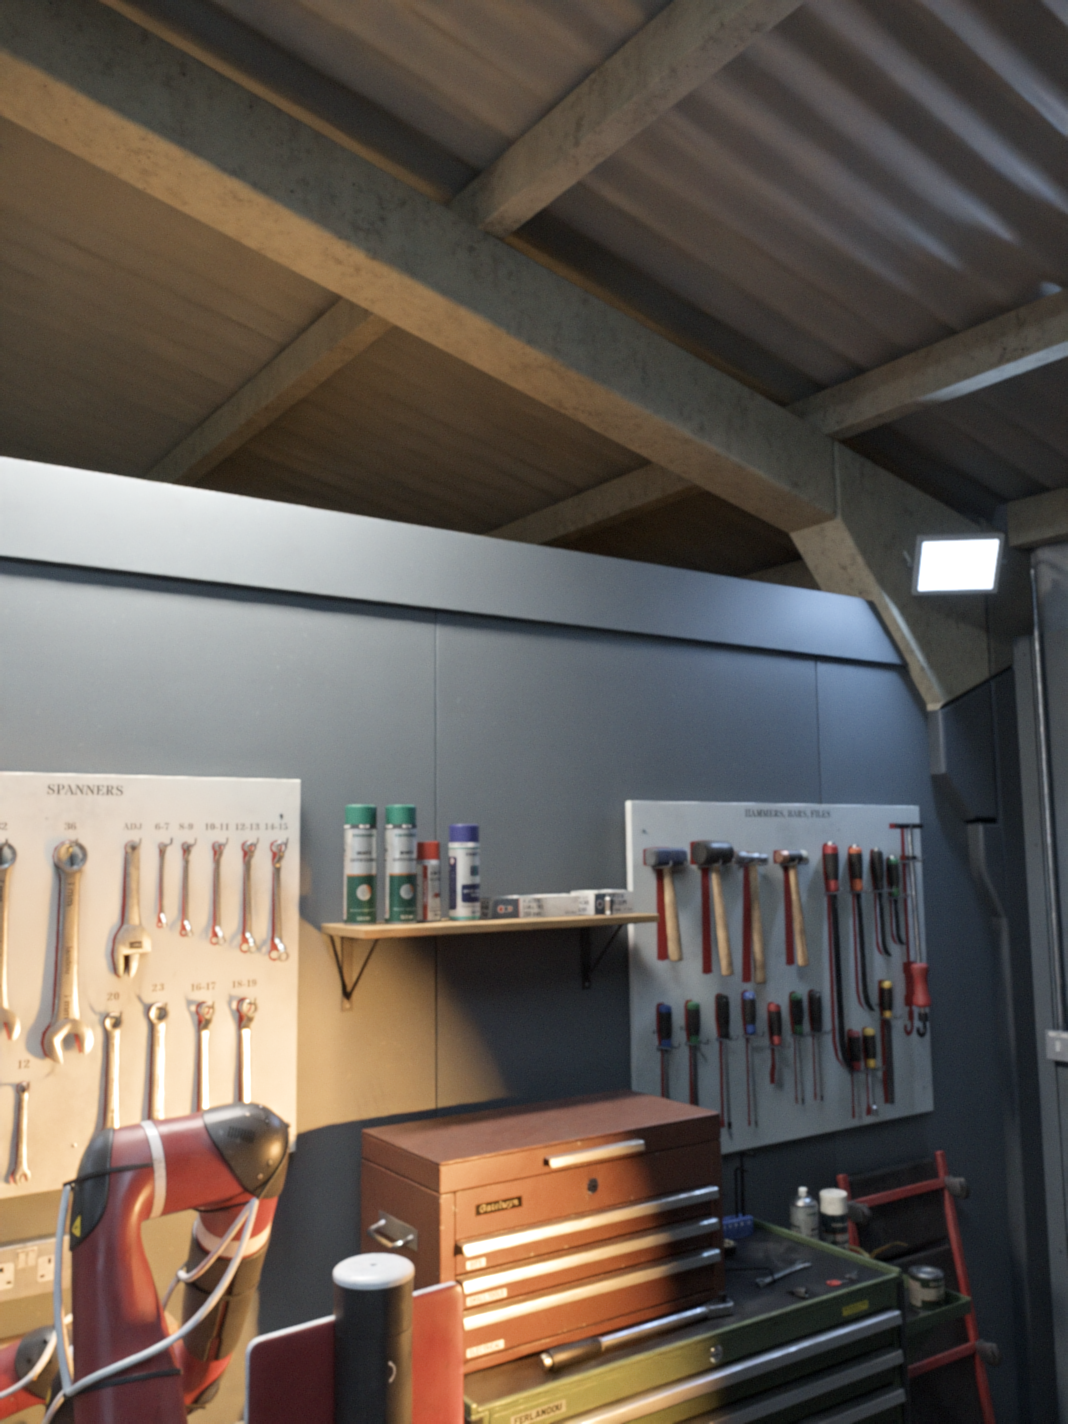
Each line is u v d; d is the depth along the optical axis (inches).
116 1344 46.84
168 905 87.23
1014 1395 137.12
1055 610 148.85
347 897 92.45
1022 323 112.59
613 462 164.30
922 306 117.52
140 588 89.68
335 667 98.13
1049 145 96.12
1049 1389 137.73
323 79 104.16
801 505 131.25
